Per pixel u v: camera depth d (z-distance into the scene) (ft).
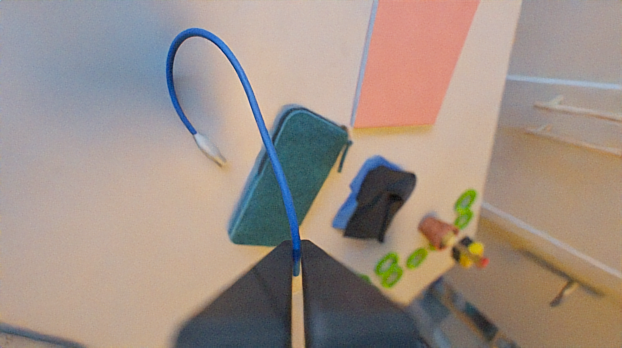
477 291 4.063
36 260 0.691
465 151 1.564
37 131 0.566
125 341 0.979
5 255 0.651
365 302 0.191
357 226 1.255
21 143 0.563
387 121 1.049
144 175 0.718
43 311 0.768
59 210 0.659
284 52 0.741
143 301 0.928
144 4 0.549
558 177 1.736
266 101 0.786
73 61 0.539
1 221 0.613
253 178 0.867
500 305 3.692
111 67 0.573
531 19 1.380
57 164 0.611
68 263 0.735
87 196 0.675
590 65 1.283
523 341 3.713
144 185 0.731
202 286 1.036
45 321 0.786
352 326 0.166
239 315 0.175
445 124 1.319
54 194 0.637
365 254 1.583
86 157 0.632
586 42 1.249
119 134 0.641
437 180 1.571
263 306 0.188
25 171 0.589
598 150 1.323
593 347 2.591
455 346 7.496
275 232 0.983
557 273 2.414
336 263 0.299
